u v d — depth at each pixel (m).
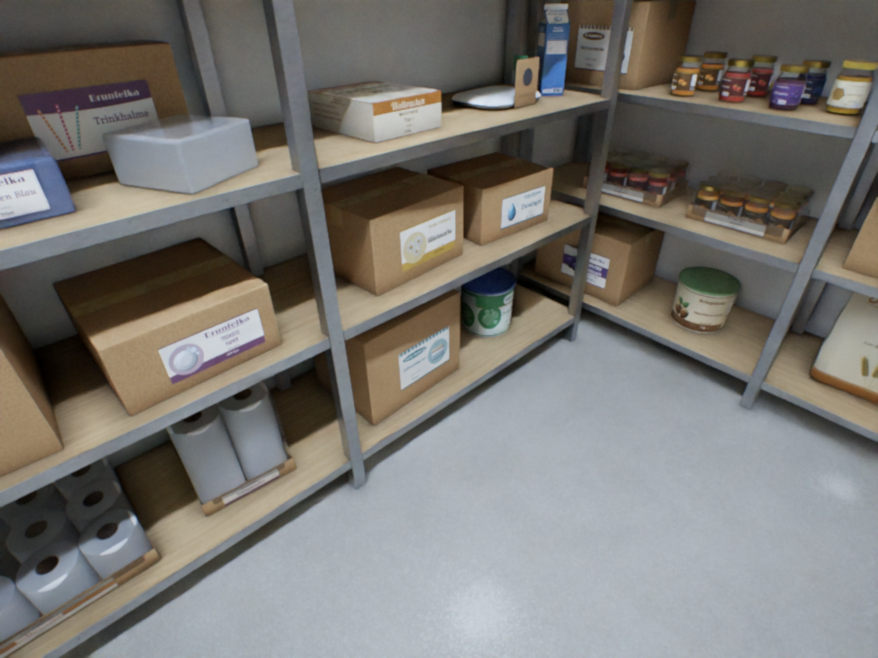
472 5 1.488
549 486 1.388
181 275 1.020
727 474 1.412
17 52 0.812
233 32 1.088
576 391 1.712
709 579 1.161
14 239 0.668
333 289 1.041
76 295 0.959
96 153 0.888
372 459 1.475
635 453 1.482
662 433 1.546
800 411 1.616
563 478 1.410
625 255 1.818
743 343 1.727
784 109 1.321
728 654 1.027
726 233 1.526
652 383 1.741
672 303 1.949
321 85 1.275
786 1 1.466
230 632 1.076
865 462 1.438
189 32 1.001
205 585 1.163
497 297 1.676
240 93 1.151
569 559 1.209
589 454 1.481
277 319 1.154
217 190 0.819
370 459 1.475
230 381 0.973
